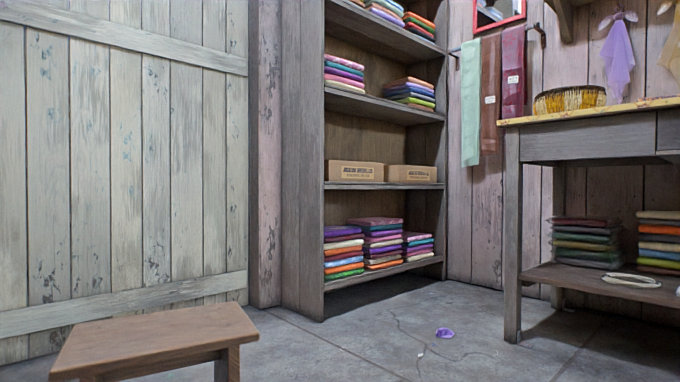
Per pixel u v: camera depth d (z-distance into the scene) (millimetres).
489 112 1743
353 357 1110
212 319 730
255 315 1467
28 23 1062
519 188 1201
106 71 1204
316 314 1398
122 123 1238
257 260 1533
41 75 1090
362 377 994
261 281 1516
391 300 1670
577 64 1562
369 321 1409
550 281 1128
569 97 1086
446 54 1978
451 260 2016
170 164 1353
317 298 1393
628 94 1434
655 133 944
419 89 1873
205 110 1435
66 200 1136
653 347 1188
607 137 1019
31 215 1079
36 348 1091
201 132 1426
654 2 1375
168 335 651
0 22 1027
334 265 1493
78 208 1157
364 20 1562
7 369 1030
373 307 1572
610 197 1480
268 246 1537
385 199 2048
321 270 1384
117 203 1232
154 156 1310
